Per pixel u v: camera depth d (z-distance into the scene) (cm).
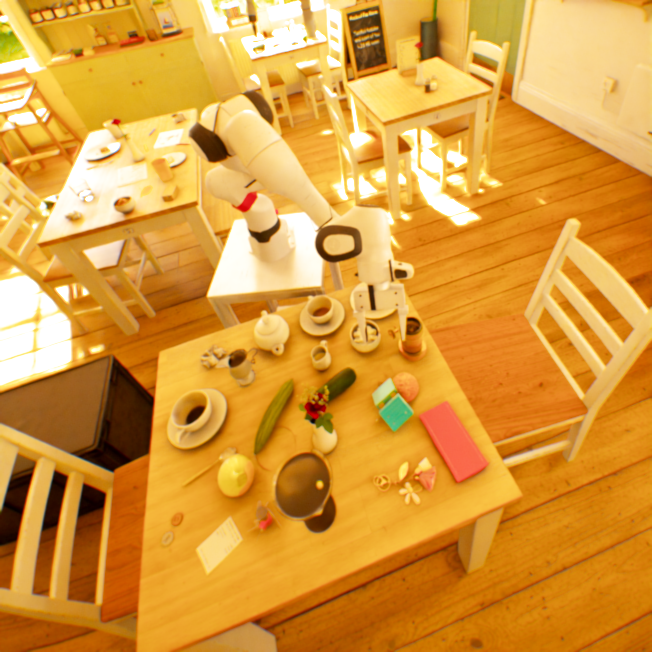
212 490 93.3
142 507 120.3
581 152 302.4
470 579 132.3
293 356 116.6
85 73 379.3
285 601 77.2
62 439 143.6
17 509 148.0
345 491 89.1
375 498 87.3
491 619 124.7
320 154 359.1
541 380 131.2
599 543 134.5
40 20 361.8
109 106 401.8
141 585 82.1
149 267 273.3
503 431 121.3
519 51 358.2
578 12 289.3
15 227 205.3
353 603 132.0
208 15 413.7
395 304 91.4
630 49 260.3
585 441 157.4
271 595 78.1
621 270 215.9
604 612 122.0
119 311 217.1
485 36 399.6
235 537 85.9
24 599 86.9
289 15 427.8
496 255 236.2
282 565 81.2
